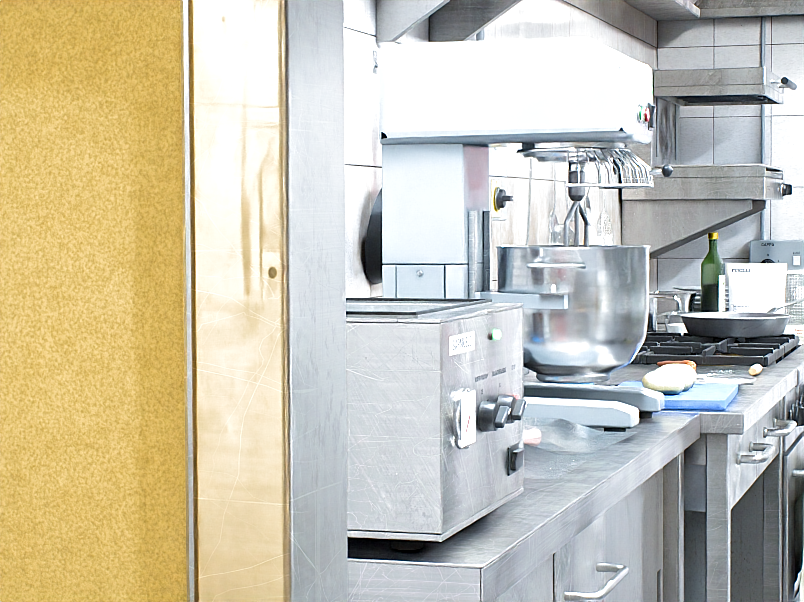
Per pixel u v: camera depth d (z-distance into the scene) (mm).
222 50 613
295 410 617
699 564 4329
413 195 3107
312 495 634
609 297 3003
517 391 2227
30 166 714
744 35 6613
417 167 3102
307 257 627
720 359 4314
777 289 5120
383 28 3593
